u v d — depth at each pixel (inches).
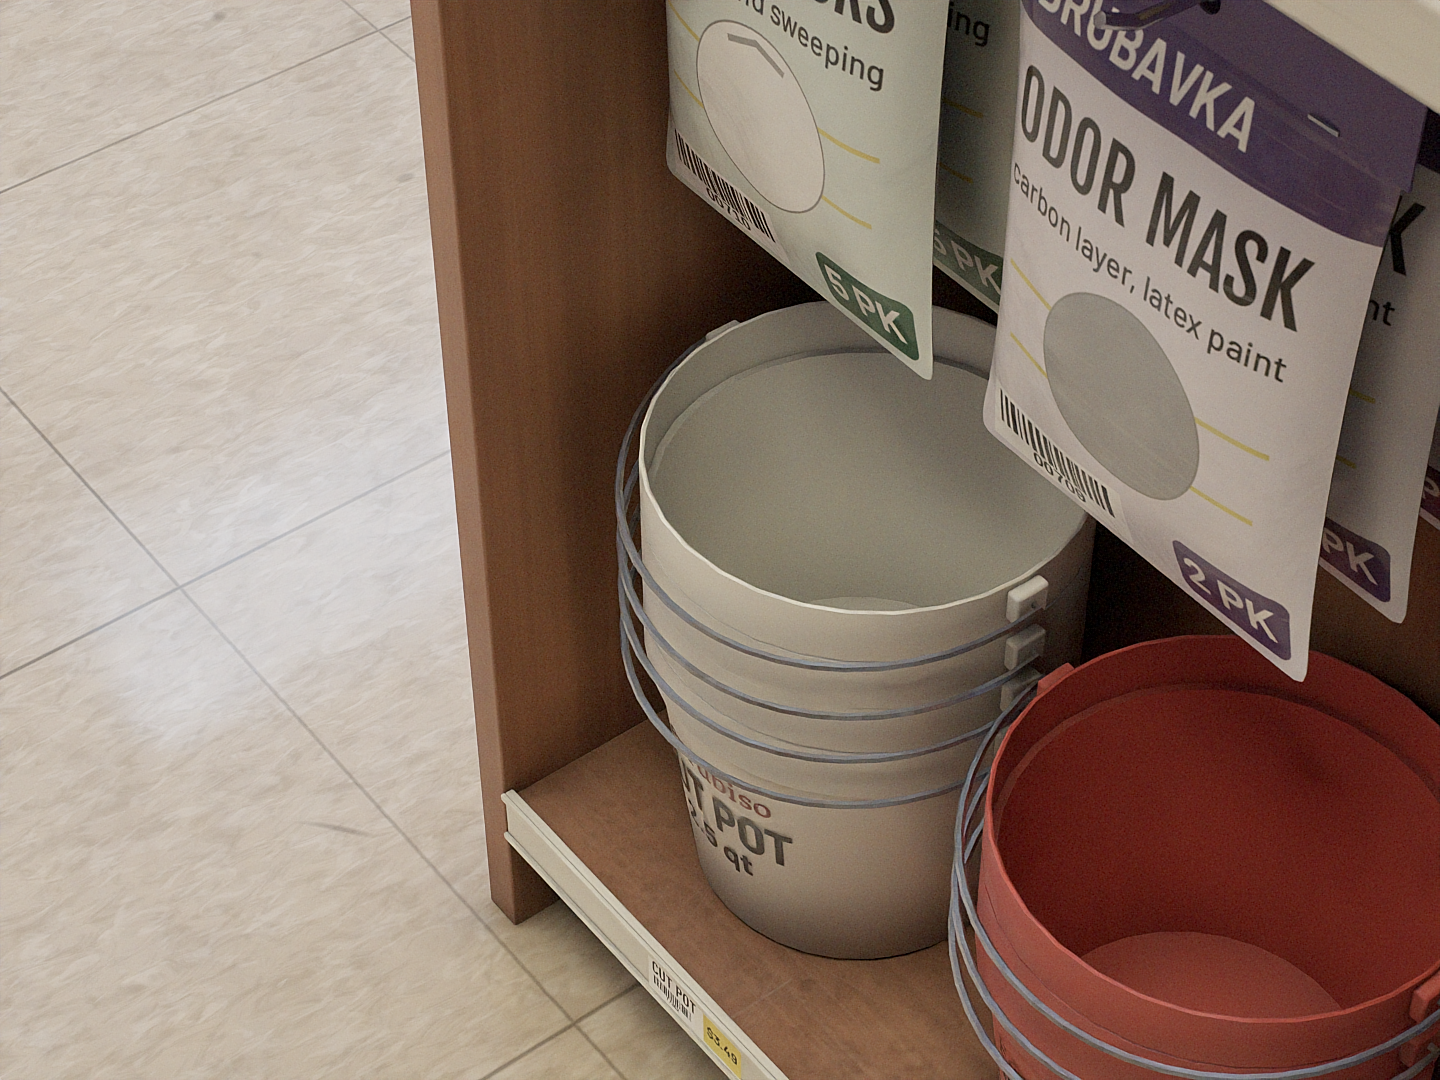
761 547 44.96
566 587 44.82
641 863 46.00
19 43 66.17
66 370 58.66
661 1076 47.08
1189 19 30.34
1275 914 42.04
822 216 36.74
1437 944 38.70
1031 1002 36.45
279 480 56.48
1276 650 33.81
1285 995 41.96
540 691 45.89
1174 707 40.19
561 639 45.47
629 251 41.40
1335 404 31.04
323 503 56.04
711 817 43.55
